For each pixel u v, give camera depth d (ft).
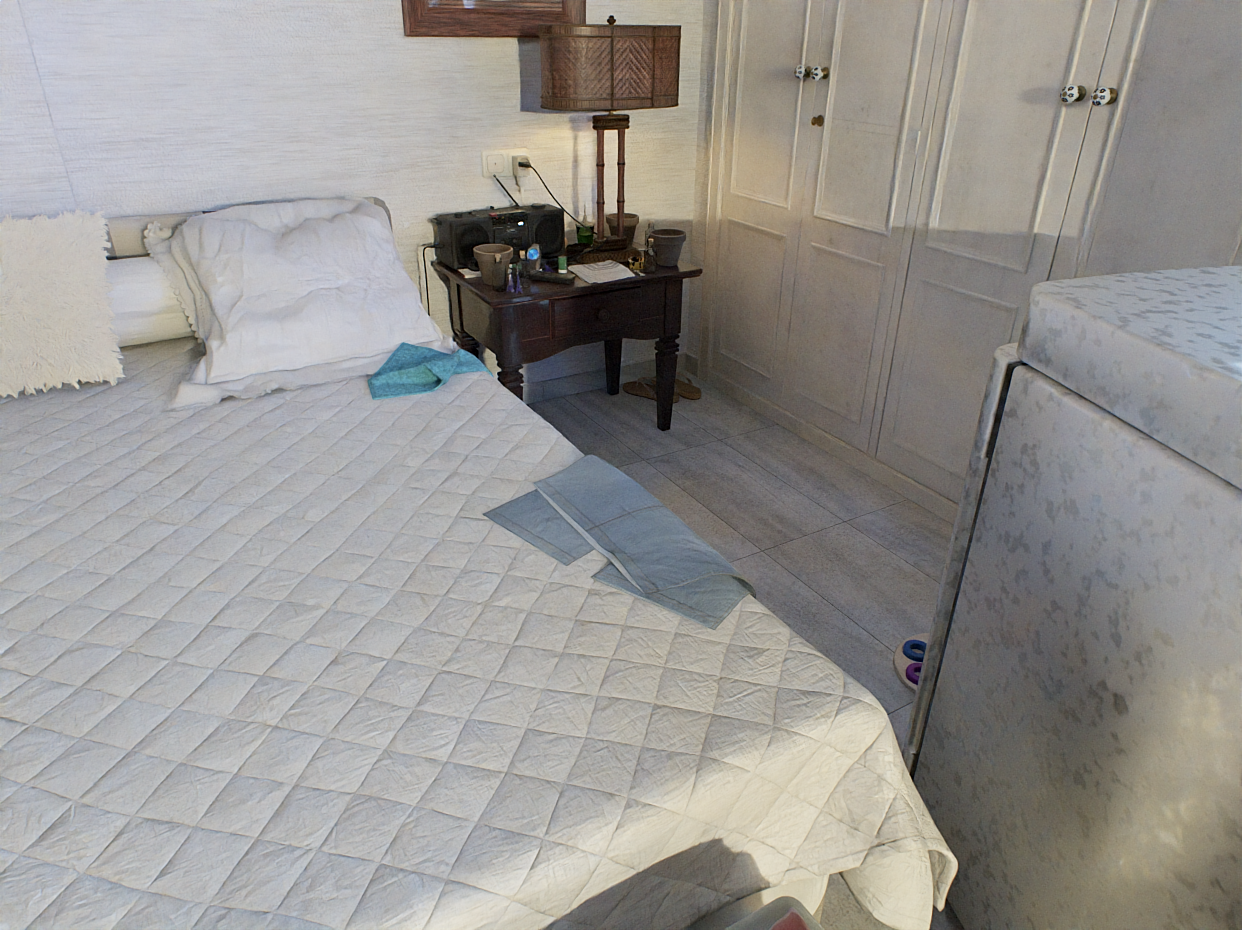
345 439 5.282
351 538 4.282
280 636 3.600
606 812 2.796
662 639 3.614
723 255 9.903
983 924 3.997
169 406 5.640
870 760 3.208
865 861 3.139
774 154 8.759
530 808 2.816
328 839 2.715
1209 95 5.250
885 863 3.291
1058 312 3.225
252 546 4.206
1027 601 3.477
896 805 3.142
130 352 6.585
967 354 7.255
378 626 3.667
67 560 4.078
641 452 9.012
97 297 5.929
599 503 4.569
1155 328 2.937
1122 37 5.607
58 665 3.422
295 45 7.387
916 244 7.454
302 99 7.587
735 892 3.124
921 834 3.171
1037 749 3.491
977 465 3.795
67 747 3.042
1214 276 3.562
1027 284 6.616
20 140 6.495
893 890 3.295
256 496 4.643
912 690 5.820
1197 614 2.651
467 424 5.497
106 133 6.953
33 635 3.585
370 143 8.034
